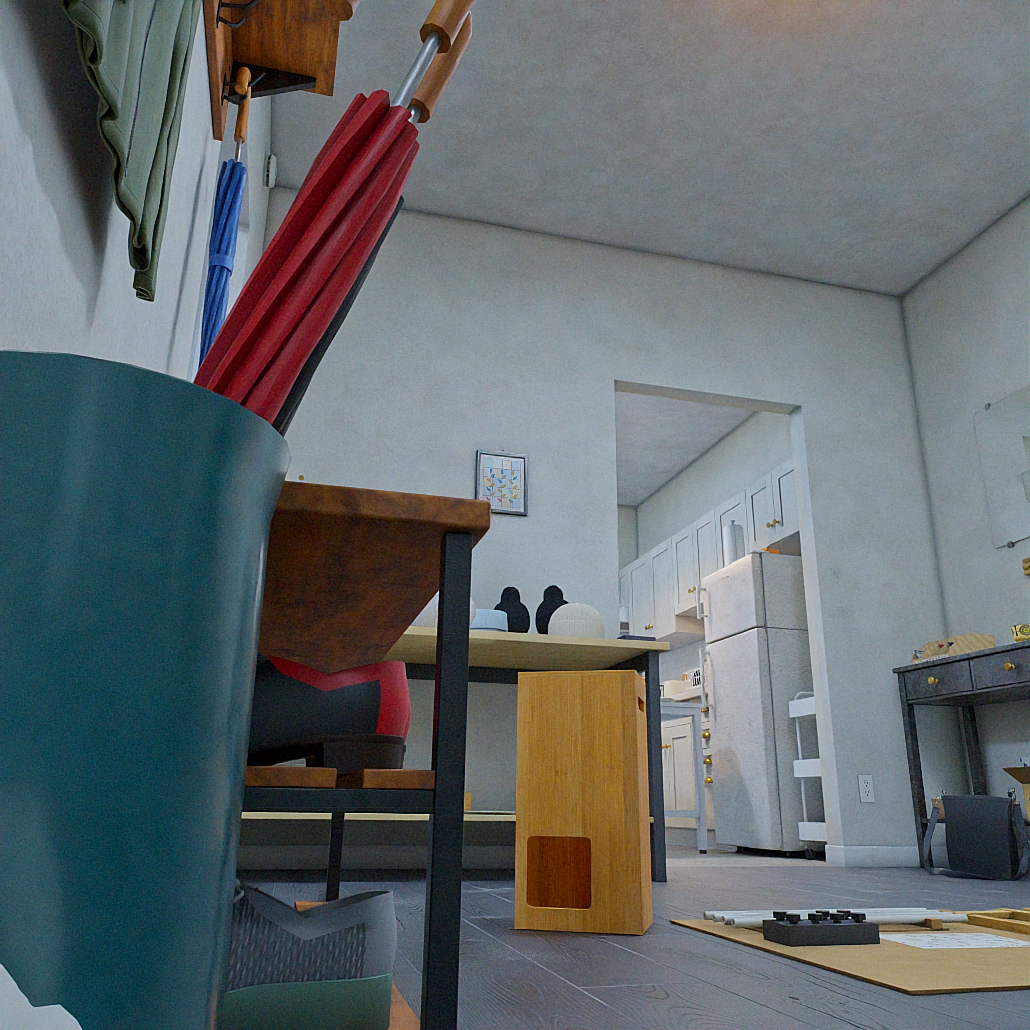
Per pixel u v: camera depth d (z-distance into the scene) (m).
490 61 3.357
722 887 2.726
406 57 3.344
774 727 4.549
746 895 2.487
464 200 4.132
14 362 0.394
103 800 0.363
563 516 3.934
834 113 3.585
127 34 0.799
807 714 4.332
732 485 6.533
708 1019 1.027
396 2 3.115
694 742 4.887
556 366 4.157
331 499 0.667
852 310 4.744
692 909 2.129
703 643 6.720
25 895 0.340
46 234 0.820
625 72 3.399
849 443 4.471
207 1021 0.395
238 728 0.436
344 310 0.584
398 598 0.931
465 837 3.416
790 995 1.165
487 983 1.216
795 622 4.761
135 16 0.855
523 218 4.253
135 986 0.358
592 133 3.709
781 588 4.801
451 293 4.127
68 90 0.844
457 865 0.624
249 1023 0.616
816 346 4.604
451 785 0.639
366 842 3.318
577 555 3.895
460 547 0.695
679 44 3.271
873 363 4.671
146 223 0.995
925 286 4.673
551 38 3.253
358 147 0.532
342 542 0.733
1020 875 3.124
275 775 0.612
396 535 0.712
